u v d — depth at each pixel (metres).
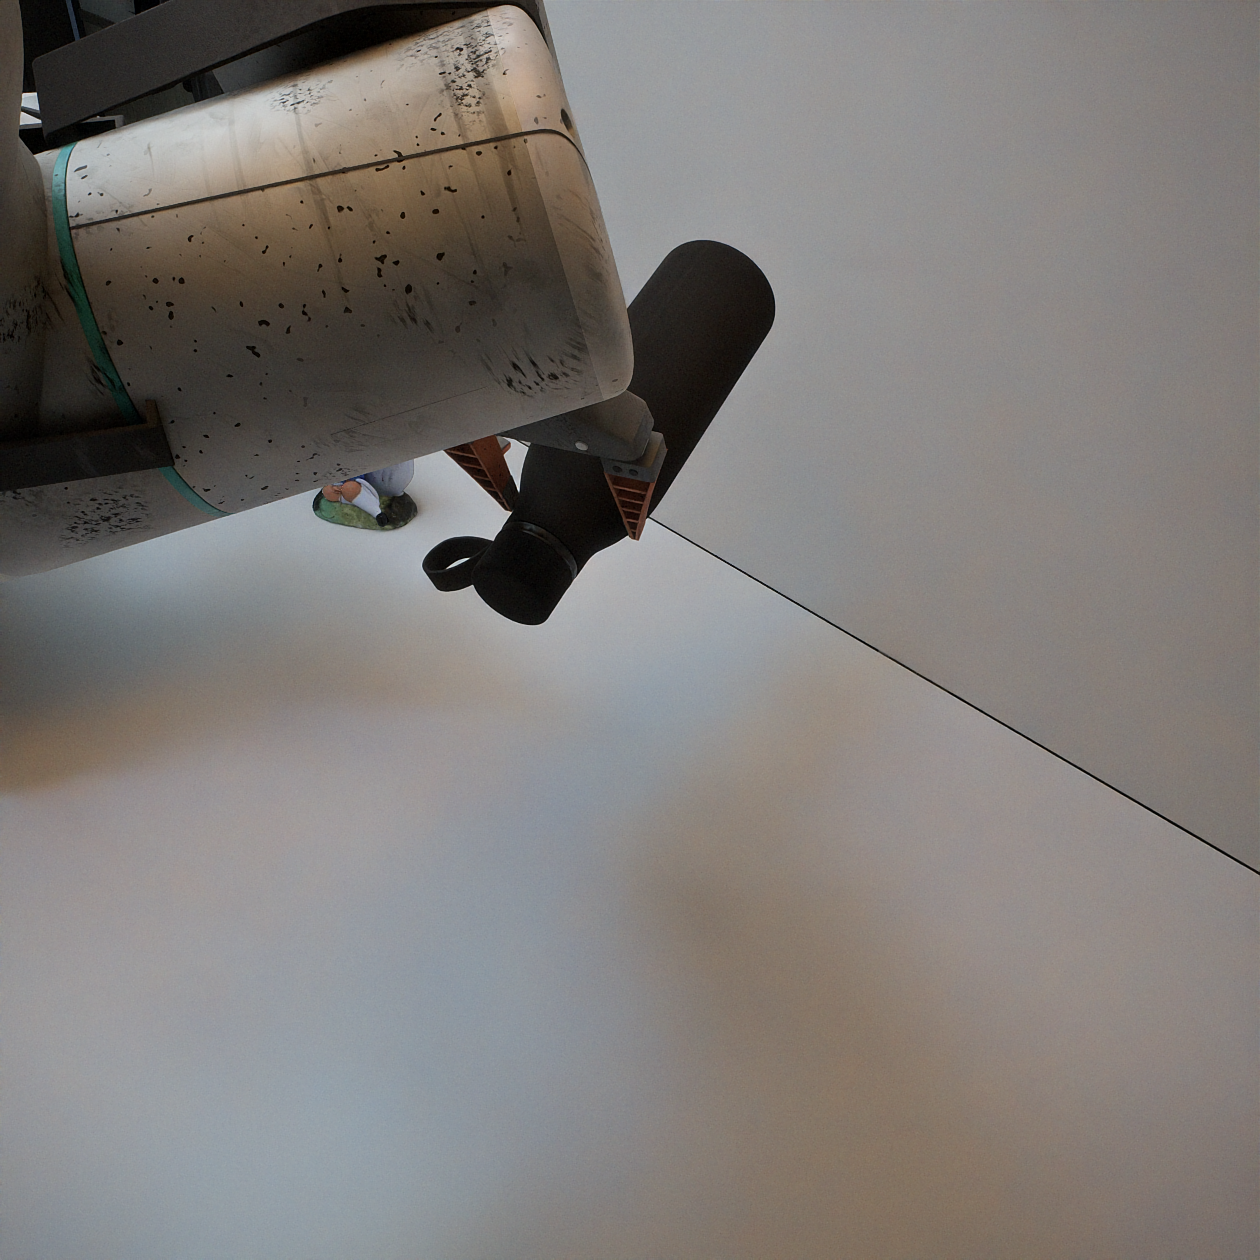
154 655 0.891
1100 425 0.689
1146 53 0.591
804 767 0.798
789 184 0.790
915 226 0.730
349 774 0.791
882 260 0.758
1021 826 0.756
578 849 0.738
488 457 0.578
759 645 0.904
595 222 0.276
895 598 0.865
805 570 0.926
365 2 0.281
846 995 0.654
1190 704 0.716
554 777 0.789
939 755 0.808
